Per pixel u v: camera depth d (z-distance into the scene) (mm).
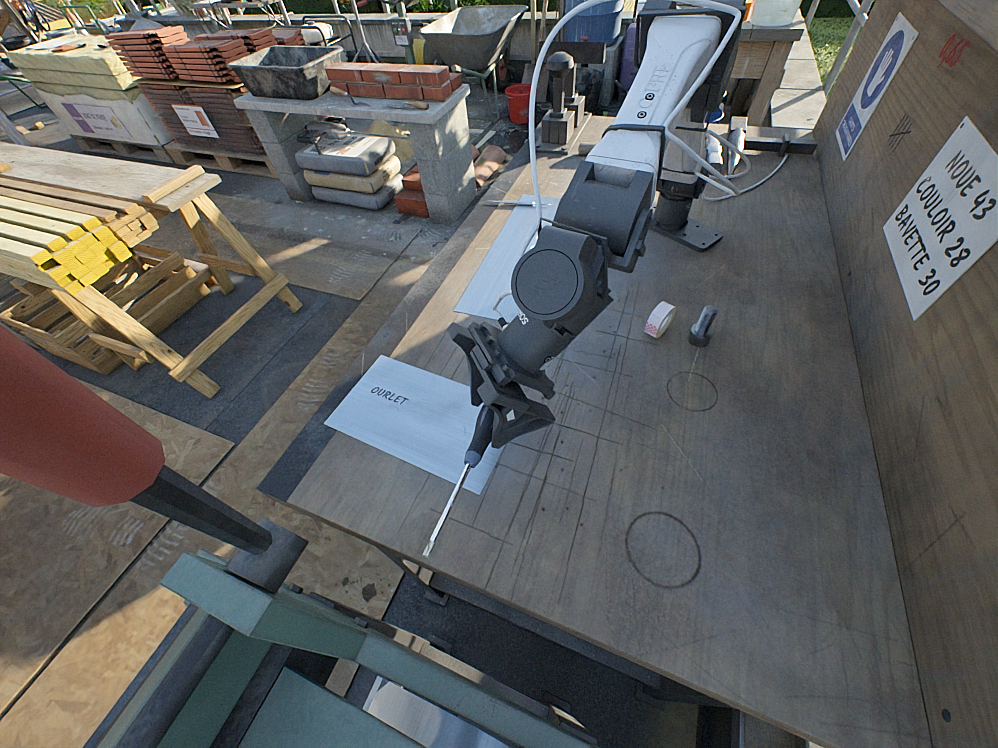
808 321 619
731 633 380
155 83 2756
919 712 337
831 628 377
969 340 389
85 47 3065
